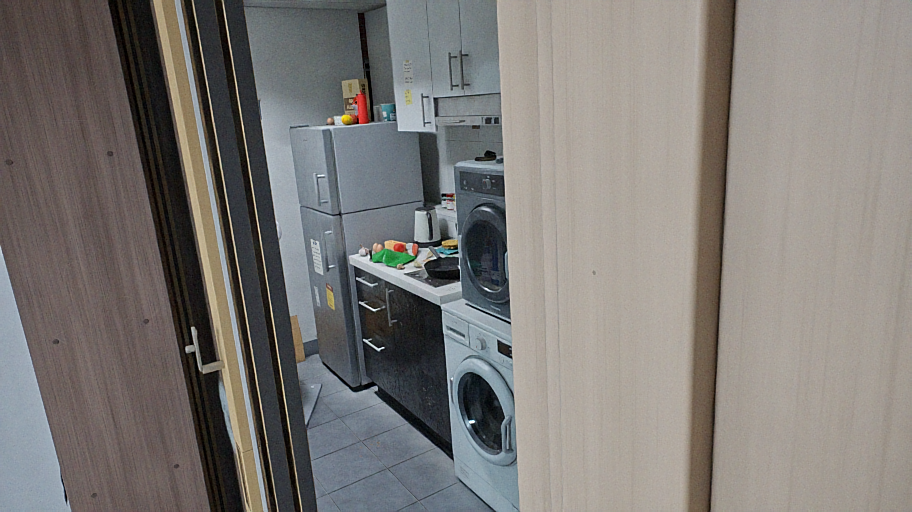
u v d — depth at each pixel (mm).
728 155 164
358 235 3430
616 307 193
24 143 1239
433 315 2683
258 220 1062
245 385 1100
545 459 261
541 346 247
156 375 1460
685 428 180
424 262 3089
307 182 3547
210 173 1001
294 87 3810
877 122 133
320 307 3805
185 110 965
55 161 1273
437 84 2944
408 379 3048
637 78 169
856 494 153
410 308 2867
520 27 220
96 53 1279
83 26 1258
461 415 2488
